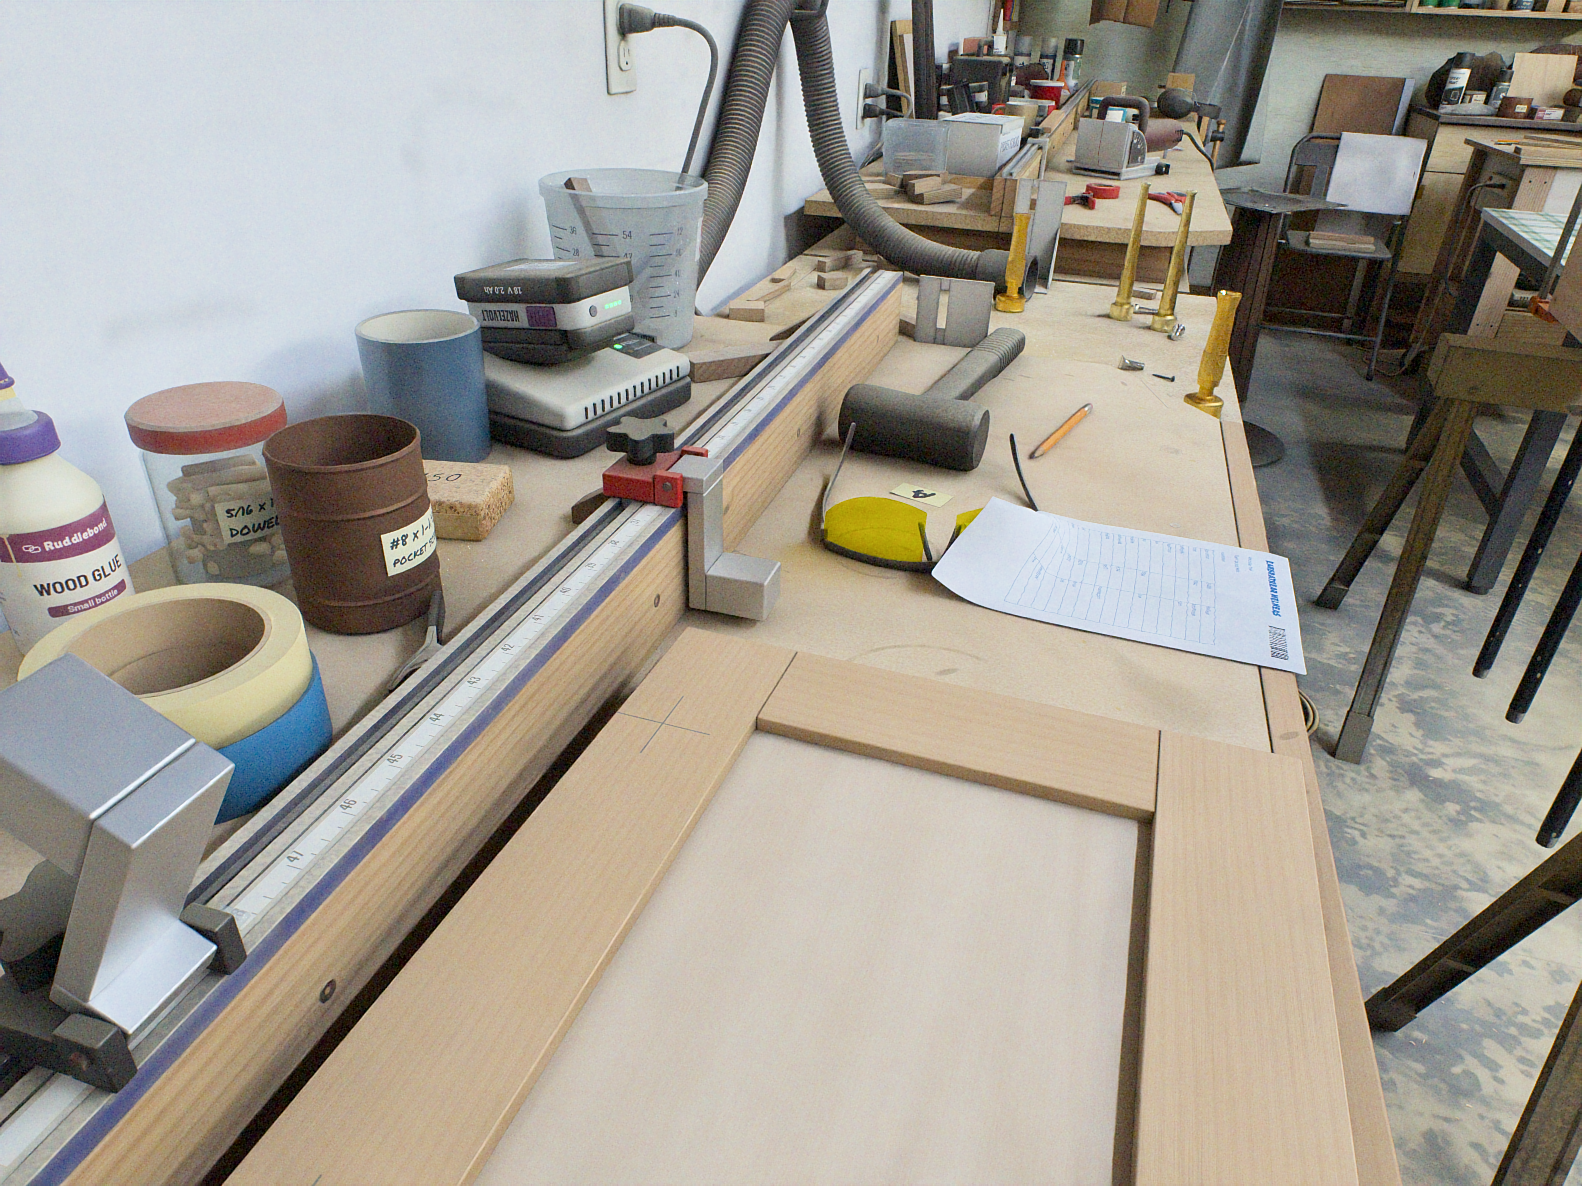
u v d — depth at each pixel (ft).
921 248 5.403
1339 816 5.870
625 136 3.983
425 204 2.907
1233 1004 1.067
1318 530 9.128
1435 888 5.409
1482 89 13.027
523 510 2.295
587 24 3.570
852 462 2.599
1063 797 1.357
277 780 1.453
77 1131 0.800
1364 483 10.088
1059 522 2.202
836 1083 0.998
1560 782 6.204
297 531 1.739
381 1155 0.899
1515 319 11.111
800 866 1.245
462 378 2.375
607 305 2.560
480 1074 0.969
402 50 2.707
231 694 1.353
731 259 5.340
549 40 3.361
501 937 1.109
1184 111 10.891
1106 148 6.997
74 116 1.901
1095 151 7.057
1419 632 7.667
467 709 1.284
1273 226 9.717
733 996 1.080
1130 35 14.612
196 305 2.230
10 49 1.773
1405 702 6.874
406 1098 0.945
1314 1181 0.908
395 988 1.048
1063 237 5.632
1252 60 13.315
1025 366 3.340
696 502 1.806
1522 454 7.679
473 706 1.285
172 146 2.106
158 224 2.107
